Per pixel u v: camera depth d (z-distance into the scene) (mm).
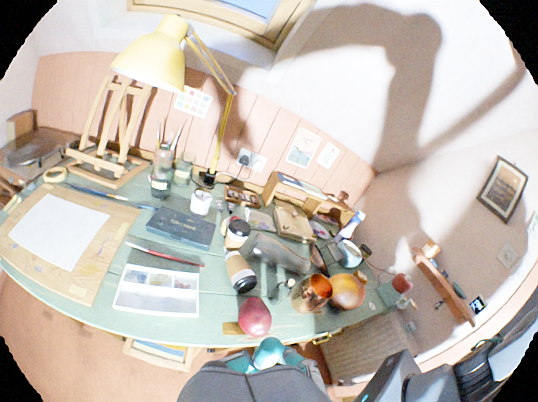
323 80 479
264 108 653
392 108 488
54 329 255
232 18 386
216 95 580
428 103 381
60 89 282
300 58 412
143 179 530
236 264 374
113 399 222
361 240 1008
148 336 194
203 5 316
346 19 241
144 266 297
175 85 202
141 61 138
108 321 170
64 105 344
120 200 396
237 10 357
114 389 271
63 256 177
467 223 424
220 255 438
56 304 114
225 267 412
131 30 257
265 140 747
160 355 325
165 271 304
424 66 264
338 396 622
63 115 369
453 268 441
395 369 196
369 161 905
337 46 335
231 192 738
